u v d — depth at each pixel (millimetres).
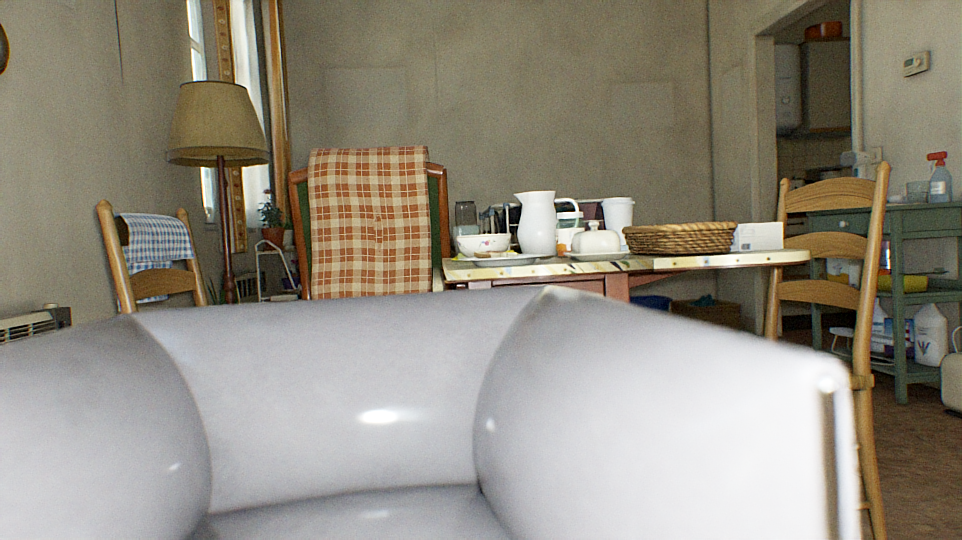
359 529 675
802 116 4901
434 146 4934
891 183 3167
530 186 5002
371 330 902
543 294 936
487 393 782
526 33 4953
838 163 5169
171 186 2952
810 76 4801
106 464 594
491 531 712
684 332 519
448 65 4917
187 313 935
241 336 888
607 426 514
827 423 379
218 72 3066
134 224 1430
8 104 1867
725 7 4762
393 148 2077
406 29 4883
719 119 4938
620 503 484
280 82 4297
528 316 844
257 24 4670
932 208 2705
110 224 1355
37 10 2038
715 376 441
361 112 4882
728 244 1276
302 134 4856
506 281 1224
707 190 5110
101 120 2371
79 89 2240
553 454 569
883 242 3057
